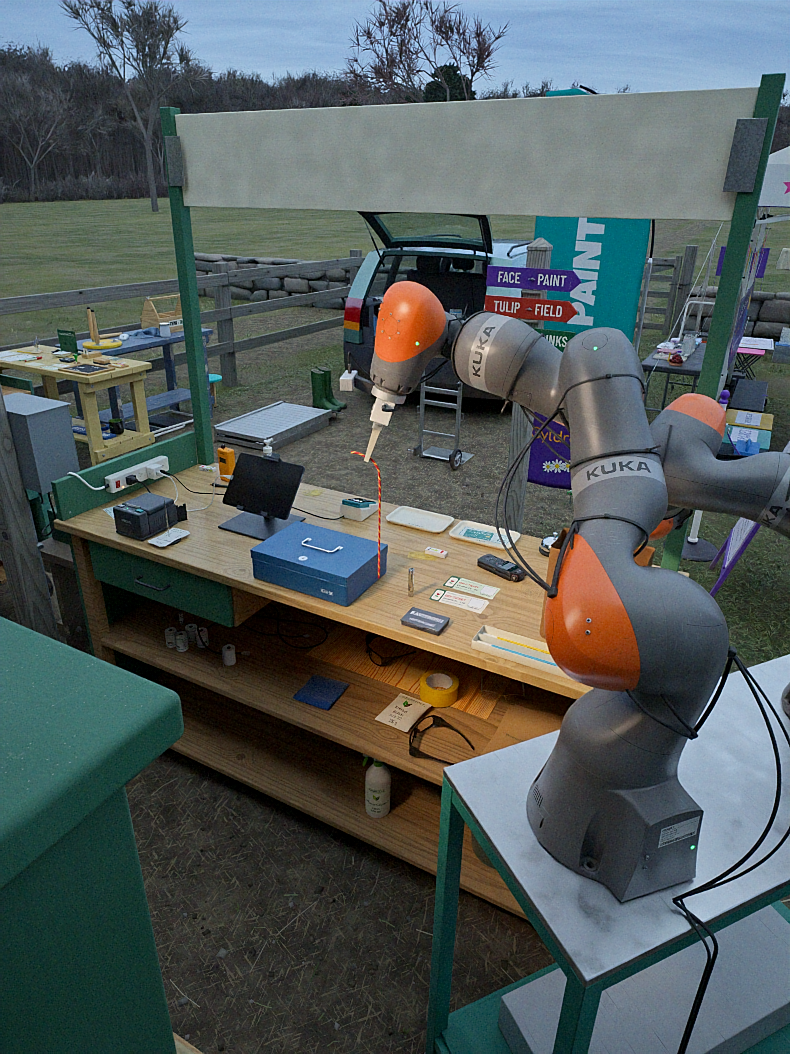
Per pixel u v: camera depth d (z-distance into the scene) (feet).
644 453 3.298
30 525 8.013
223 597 6.293
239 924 6.266
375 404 4.496
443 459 17.450
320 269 26.936
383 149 6.146
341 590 5.615
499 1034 4.821
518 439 11.248
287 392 23.456
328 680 7.041
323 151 6.422
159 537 6.684
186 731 7.952
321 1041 5.410
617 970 2.934
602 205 5.471
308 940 6.142
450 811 3.922
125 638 7.699
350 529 7.015
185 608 6.623
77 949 0.745
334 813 6.928
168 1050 0.946
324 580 5.641
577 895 3.204
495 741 6.171
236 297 44.378
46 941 0.703
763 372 27.589
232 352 23.683
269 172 6.767
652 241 10.331
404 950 6.076
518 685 7.063
